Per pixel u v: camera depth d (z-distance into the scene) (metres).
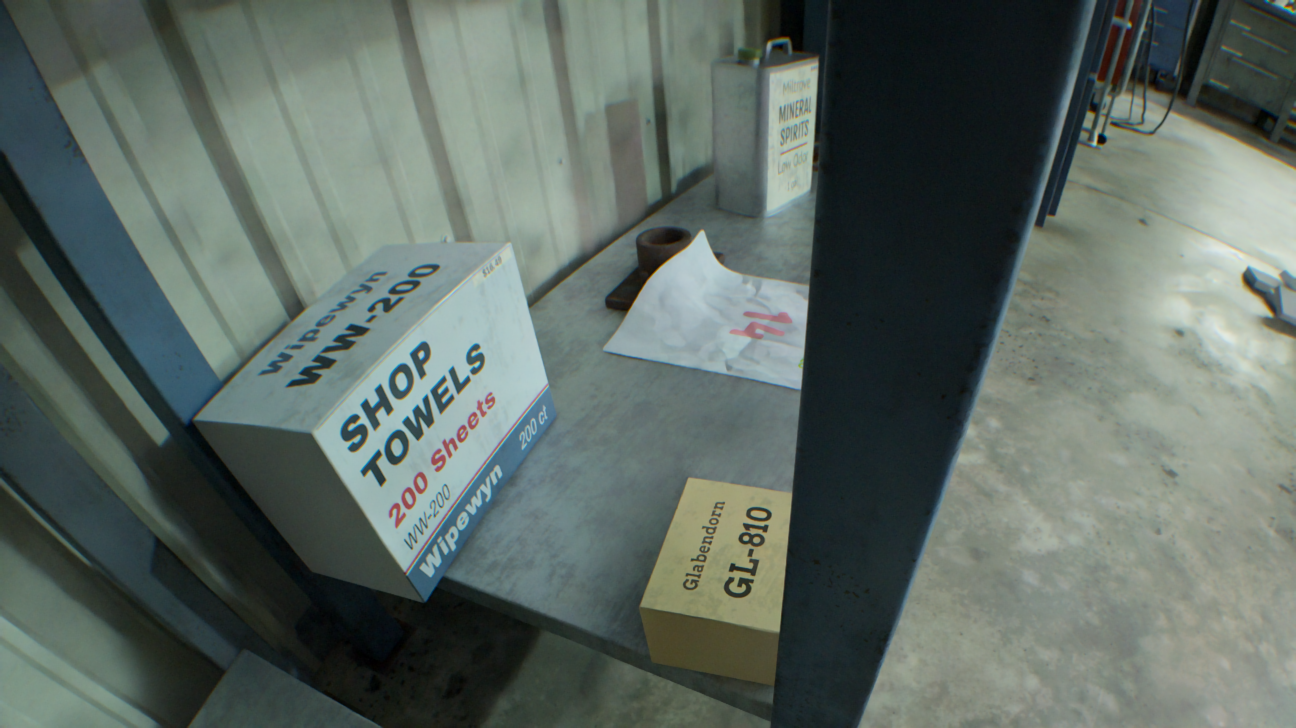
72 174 0.198
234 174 0.356
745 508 0.467
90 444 0.363
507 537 0.557
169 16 0.211
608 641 0.510
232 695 0.493
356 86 0.406
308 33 0.326
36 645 0.386
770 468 0.588
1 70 0.117
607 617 0.517
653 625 0.447
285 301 0.487
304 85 0.361
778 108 0.691
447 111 0.501
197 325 0.417
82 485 0.313
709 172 1.039
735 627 0.426
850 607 0.255
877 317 0.143
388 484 0.433
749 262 0.772
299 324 0.413
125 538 0.364
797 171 0.822
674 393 0.640
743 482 0.580
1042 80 0.079
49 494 0.291
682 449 0.601
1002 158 0.096
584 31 0.591
